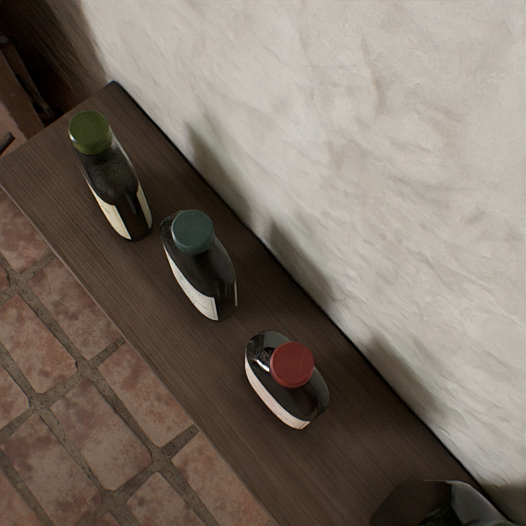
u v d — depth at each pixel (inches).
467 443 24.12
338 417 26.81
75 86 40.54
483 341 17.19
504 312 15.23
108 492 67.74
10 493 67.37
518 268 13.50
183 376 27.10
